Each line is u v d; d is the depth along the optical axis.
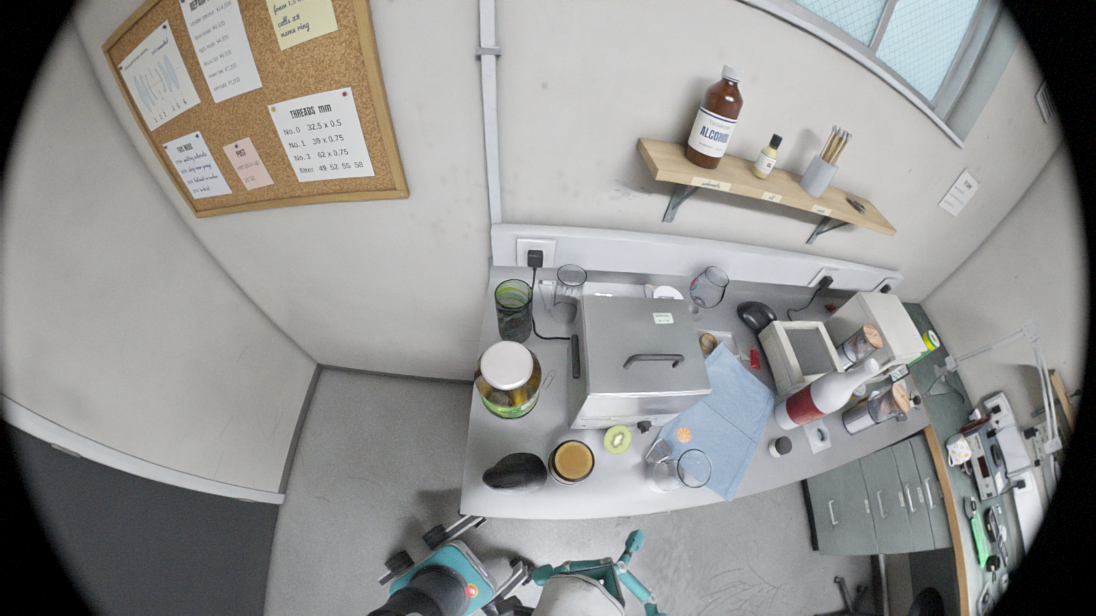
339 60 0.353
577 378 0.472
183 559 0.386
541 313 0.737
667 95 0.424
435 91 0.429
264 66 0.325
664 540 1.031
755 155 0.488
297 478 1.070
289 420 1.142
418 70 0.396
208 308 0.723
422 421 1.343
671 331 0.465
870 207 0.478
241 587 0.567
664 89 0.416
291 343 1.207
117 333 0.361
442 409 1.391
